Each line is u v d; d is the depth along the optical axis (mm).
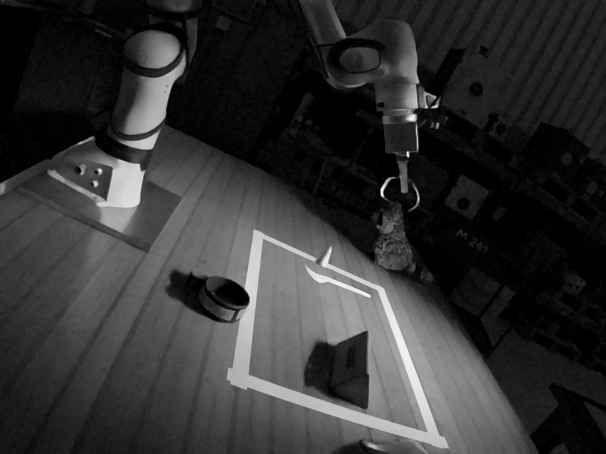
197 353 669
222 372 658
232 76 4029
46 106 1913
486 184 4258
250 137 4247
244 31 3874
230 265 972
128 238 842
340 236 1534
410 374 919
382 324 1075
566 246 4561
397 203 1487
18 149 1989
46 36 1791
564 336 4464
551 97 4072
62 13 2347
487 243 2813
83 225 819
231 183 1472
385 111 807
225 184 1433
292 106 4042
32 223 737
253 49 3936
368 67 746
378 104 787
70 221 807
